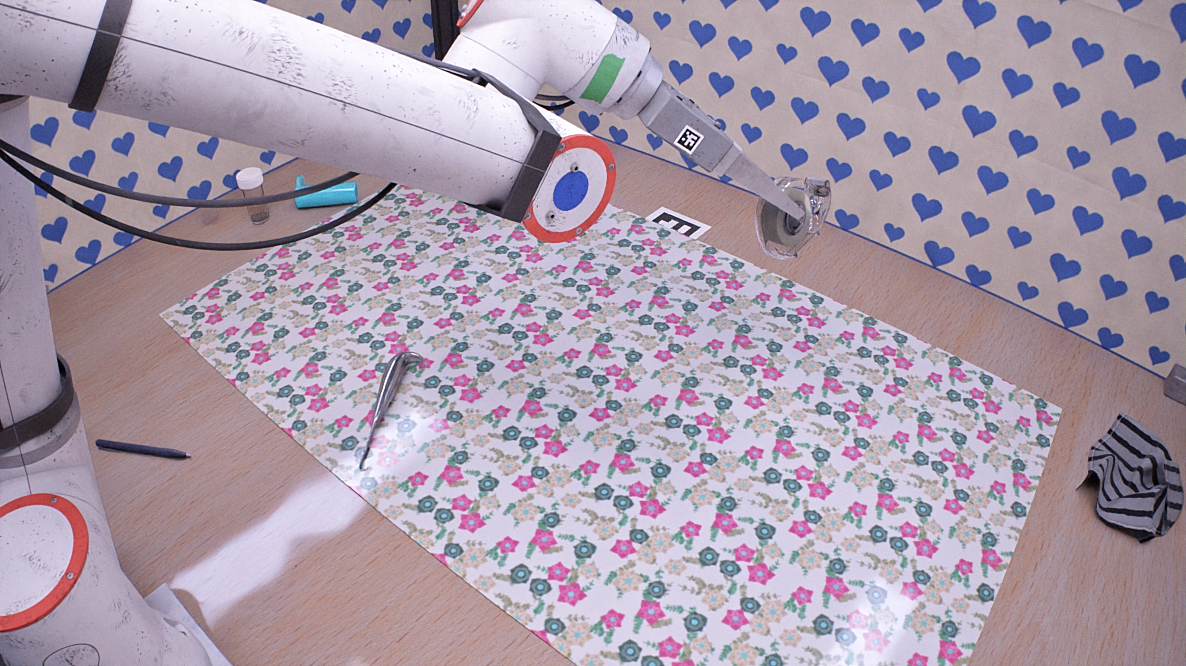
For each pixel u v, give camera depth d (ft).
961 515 2.382
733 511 2.428
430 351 3.020
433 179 1.478
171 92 1.045
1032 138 2.830
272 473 2.544
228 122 1.150
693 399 2.819
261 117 1.169
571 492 2.492
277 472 2.548
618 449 2.634
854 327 3.140
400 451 2.622
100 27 0.904
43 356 1.563
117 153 3.390
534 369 2.942
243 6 1.097
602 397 2.827
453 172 1.478
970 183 3.143
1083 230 2.866
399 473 2.547
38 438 1.584
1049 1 2.469
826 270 3.469
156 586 2.167
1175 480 2.339
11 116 1.241
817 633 2.081
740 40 3.538
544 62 1.850
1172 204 2.517
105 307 3.274
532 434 2.687
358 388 2.858
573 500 2.467
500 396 2.830
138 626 1.601
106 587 1.481
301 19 1.201
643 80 1.934
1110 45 2.390
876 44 3.095
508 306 3.238
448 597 2.196
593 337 3.086
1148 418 2.707
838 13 3.130
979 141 3.010
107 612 1.472
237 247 1.316
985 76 2.834
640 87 1.939
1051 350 3.043
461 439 2.667
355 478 2.526
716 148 1.958
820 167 3.637
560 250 3.559
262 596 2.170
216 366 2.948
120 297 3.332
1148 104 2.398
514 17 1.766
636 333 3.105
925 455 2.592
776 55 3.458
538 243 3.604
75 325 3.173
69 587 1.345
